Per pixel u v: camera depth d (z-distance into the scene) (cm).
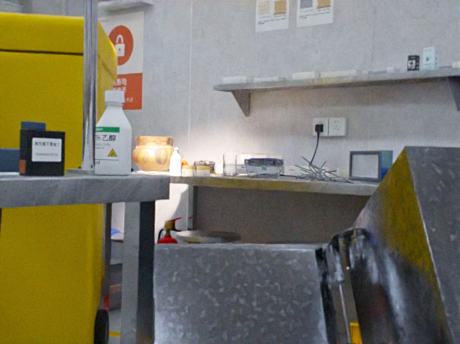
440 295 138.6
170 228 391.1
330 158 340.8
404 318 155.4
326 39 343.0
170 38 410.2
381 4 324.8
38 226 233.4
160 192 115.3
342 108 336.9
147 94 422.2
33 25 234.0
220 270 183.5
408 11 316.5
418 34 313.3
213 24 389.3
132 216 115.0
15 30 233.4
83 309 234.2
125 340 115.6
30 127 103.6
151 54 420.2
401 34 318.3
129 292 115.2
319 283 185.7
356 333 257.5
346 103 335.5
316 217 345.6
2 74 233.0
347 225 334.6
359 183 260.5
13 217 232.9
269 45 364.7
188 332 173.5
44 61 233.9
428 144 309.7
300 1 352.6
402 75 296.1
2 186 92.7
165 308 175.9
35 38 233.8
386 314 165.5
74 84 234.5
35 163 104.1
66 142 234.2
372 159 281.5
